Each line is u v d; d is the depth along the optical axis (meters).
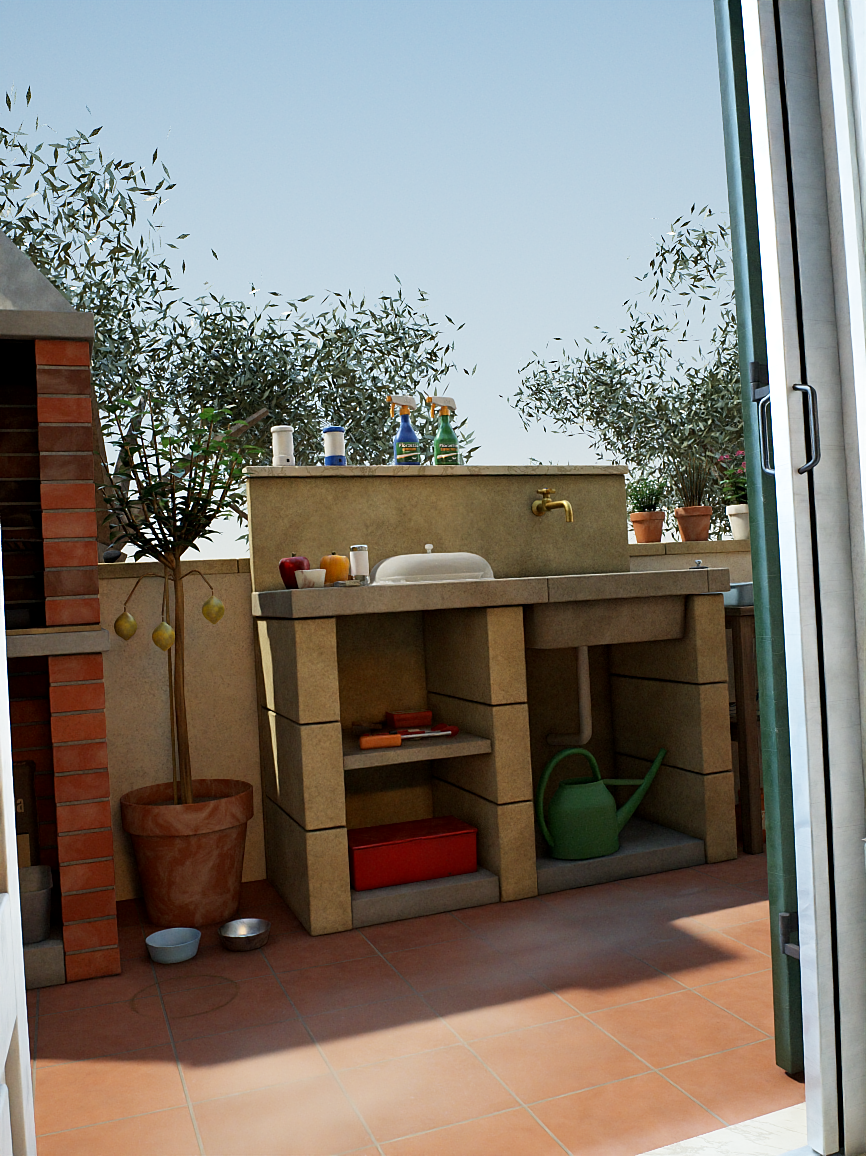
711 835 2.814
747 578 3.576
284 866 2.644
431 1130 1.491
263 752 2.856
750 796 2.880
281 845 2.668
